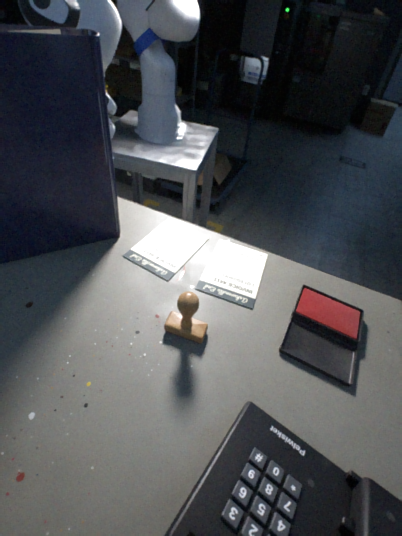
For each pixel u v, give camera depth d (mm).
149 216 649
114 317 456
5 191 439
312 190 2836
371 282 2006
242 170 2600
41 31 387
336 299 516
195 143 1086
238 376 411
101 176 497
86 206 516
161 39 955
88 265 526
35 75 375
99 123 445
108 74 2337
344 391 414
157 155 982
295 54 3684
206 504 263
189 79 5102
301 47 4250
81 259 535
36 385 372
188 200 1026
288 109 4147
